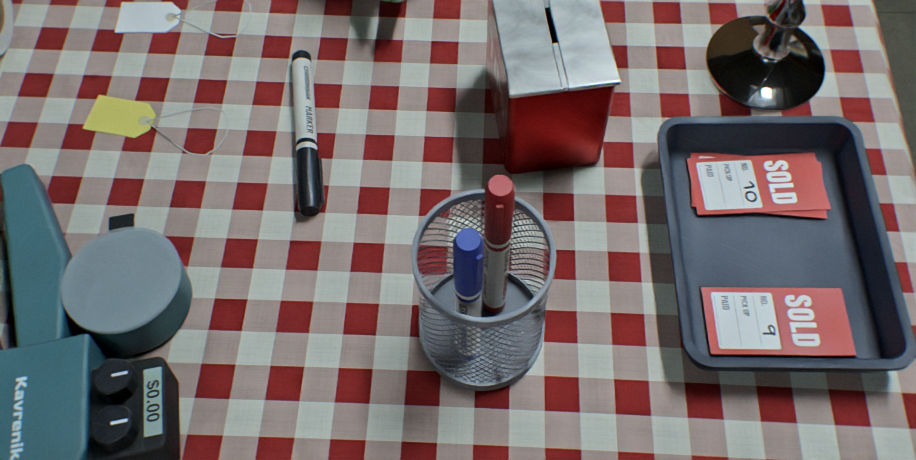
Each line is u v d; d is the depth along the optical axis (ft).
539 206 2.077
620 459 1.787
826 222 2.039
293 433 1.821
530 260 2.007
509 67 1.898
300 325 1.937
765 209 2.043
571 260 2.006
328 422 1.831
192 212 2.080
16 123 2.209
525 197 2.089
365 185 2.111
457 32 2.339
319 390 1.865
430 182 2.113
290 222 2.064
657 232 2.039
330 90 2.250
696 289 1.960
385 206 2.082
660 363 1.885
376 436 1.816
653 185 2.101
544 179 2.113
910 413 1.828
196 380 1.880
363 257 2.016
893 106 2.202
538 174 2.120
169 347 1.917
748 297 1.940
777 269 1.982
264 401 1.855
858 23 2.332
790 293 1.943
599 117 1.974
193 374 1.886
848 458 1.785
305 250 2.027
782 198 2.057
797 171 2.093
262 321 1.943
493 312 1.922
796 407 1.836
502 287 1.833
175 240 2.044
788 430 1.813
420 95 2.240
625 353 1.896
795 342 1.888
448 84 2.256
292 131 2.190
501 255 1.717
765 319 1.914
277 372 1.885
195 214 2.077
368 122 2.201
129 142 2.178
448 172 2.126
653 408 1.838
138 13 2.377
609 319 1.935
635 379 1.868
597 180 2.110
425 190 2.102
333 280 1.989
